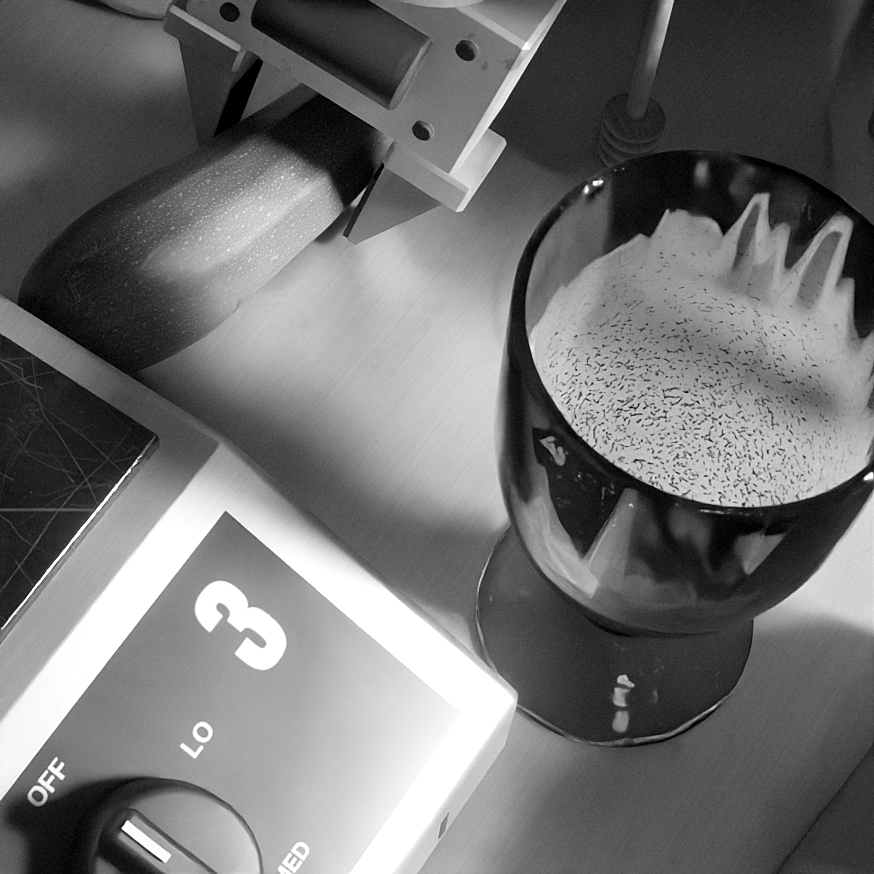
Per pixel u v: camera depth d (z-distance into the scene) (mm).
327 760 372
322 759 371
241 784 362
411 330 506
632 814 437
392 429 490
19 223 520
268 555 375
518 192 532
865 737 449
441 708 386
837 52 568
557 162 538
